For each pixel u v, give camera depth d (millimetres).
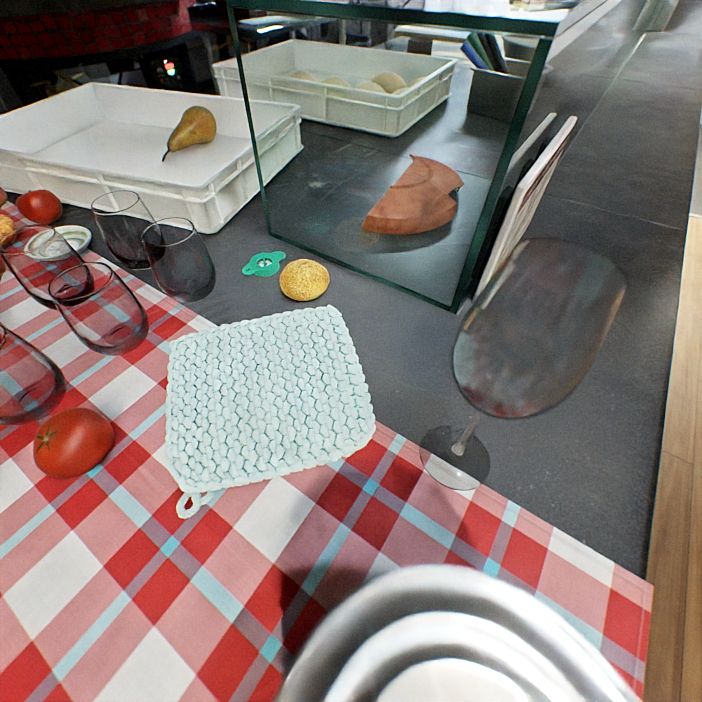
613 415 383
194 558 300
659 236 596
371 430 361
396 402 397
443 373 421
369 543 306
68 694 248
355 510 323
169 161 783
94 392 409
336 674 144
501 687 141
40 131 822
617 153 808
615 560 297
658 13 1623
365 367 429
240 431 352
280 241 601
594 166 767
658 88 1110
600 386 407
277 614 275
